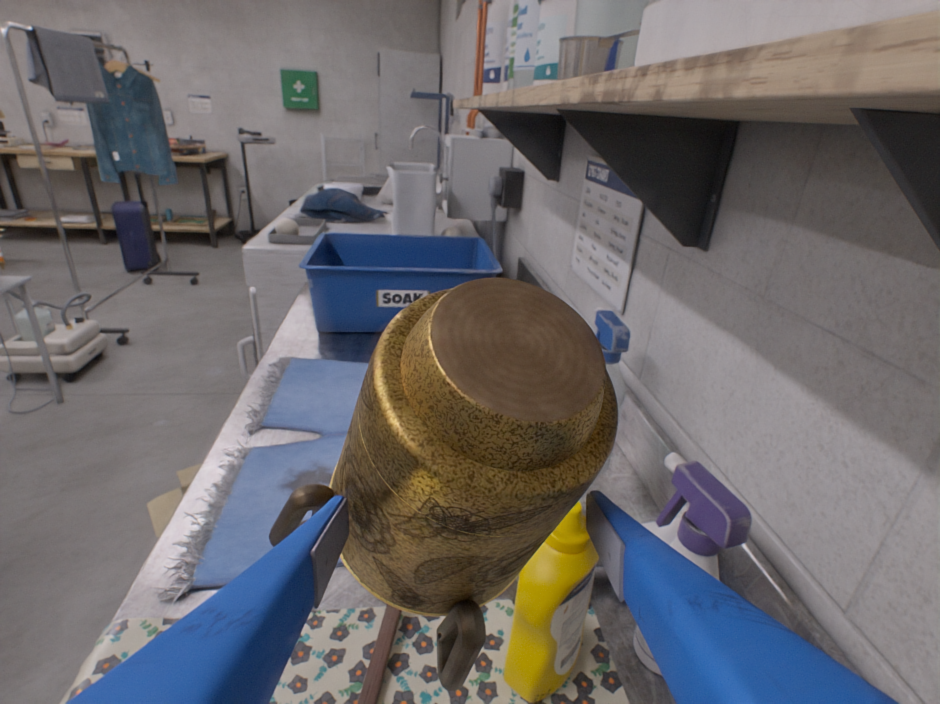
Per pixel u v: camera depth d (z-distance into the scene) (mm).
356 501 161
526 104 502
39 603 1487
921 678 356
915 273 361
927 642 352
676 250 677
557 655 434
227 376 2764
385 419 129
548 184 1275
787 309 481
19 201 5278
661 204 593
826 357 437
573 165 1088
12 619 1438
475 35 2578
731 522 391
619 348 659
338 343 1111
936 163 192
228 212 5547
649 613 110
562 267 1161
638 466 750
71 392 2527
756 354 523
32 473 1983
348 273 1094
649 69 250
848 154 416
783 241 487
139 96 3328
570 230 1106
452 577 159
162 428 2300
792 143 476
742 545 520
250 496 659
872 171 395
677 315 674
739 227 550
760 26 201
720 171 576
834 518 428
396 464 130
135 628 487
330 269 1073
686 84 218
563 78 454
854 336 410
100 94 3031
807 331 458
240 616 98
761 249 517
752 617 95
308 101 5127
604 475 750
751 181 532
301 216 1864
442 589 168
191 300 3759
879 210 389
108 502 1867
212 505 642
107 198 5394
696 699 88
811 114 262
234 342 3155
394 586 174
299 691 447
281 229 1540
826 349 437
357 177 2662
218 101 5129
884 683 384
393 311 1151
